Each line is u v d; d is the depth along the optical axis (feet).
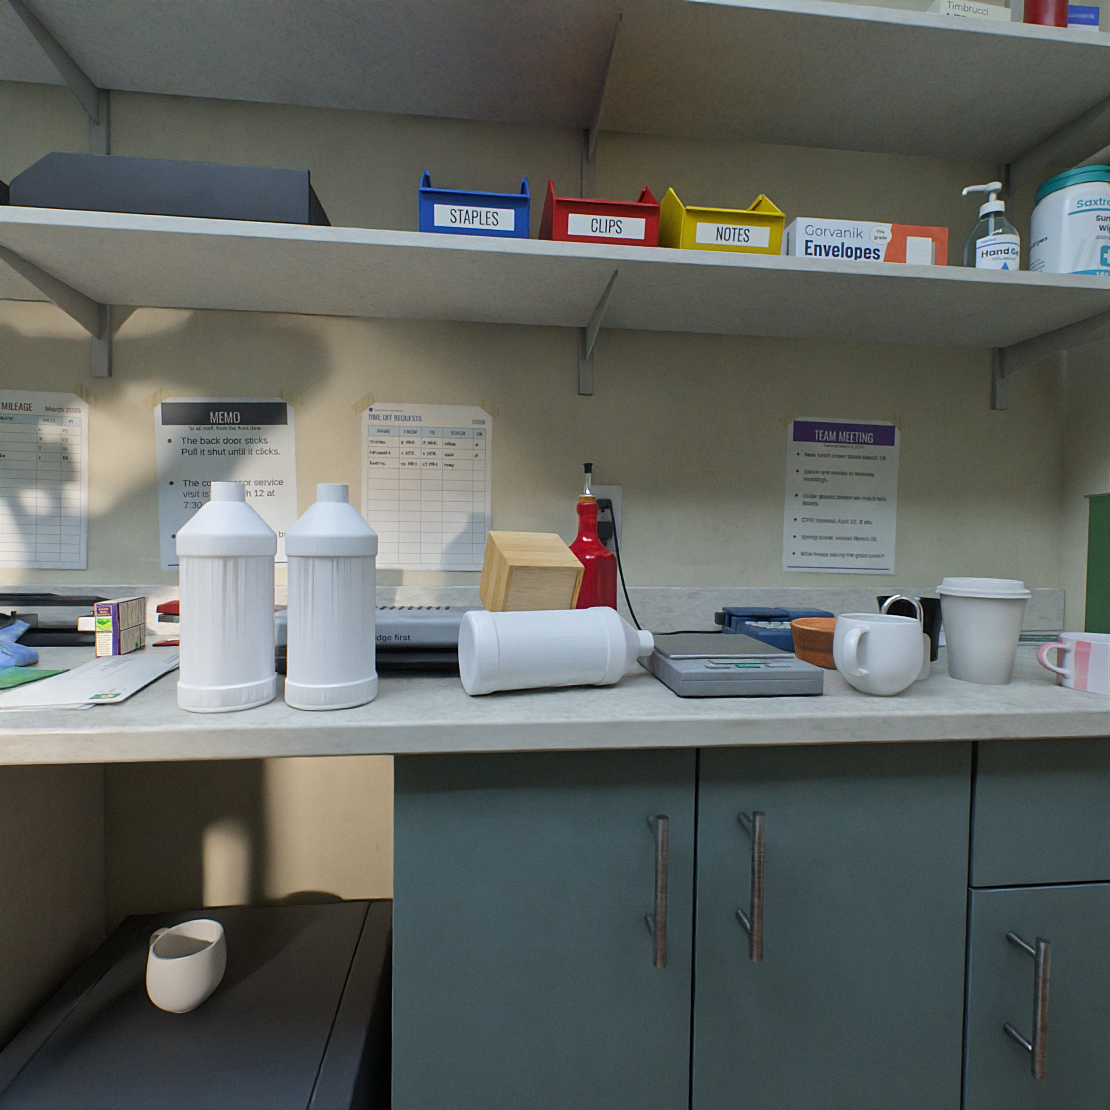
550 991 2.010
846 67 2.962
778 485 3.667
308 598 1.933
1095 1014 2.227
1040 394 3.829
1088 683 2.315
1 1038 2.612
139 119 3.237
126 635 2.749
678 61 2.938
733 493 3.640
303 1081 2.272
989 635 2.383
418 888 1.954
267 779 3.407
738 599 3.597
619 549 3.560
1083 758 2.190
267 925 3.161
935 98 3.163
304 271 2.766
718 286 2.873
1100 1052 2.234
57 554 3.254
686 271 2.713
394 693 2.171
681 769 2.034
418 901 1.956
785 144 3.552
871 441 3.718
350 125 3.349
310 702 1.934
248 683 1.953
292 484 3.371
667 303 3.094
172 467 3.302
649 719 1.935
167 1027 2.509
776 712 2.000
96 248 2.564
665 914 1.897
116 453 3.274
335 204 3.353
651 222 2.669
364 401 3.395
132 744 1.773
